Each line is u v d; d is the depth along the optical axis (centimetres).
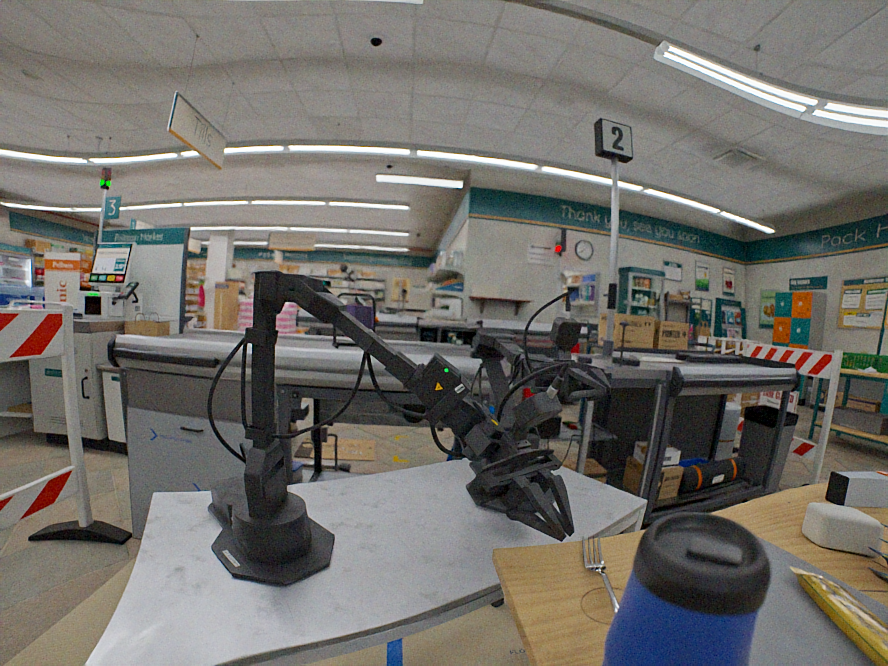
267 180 619.0
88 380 177.0
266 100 340.4
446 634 103.3
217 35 223.4
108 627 31.7
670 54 186.0
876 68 203.8
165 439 125.9
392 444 291.5
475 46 258.0
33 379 172.1
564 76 285.8
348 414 184.1
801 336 439.5
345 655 88.4
